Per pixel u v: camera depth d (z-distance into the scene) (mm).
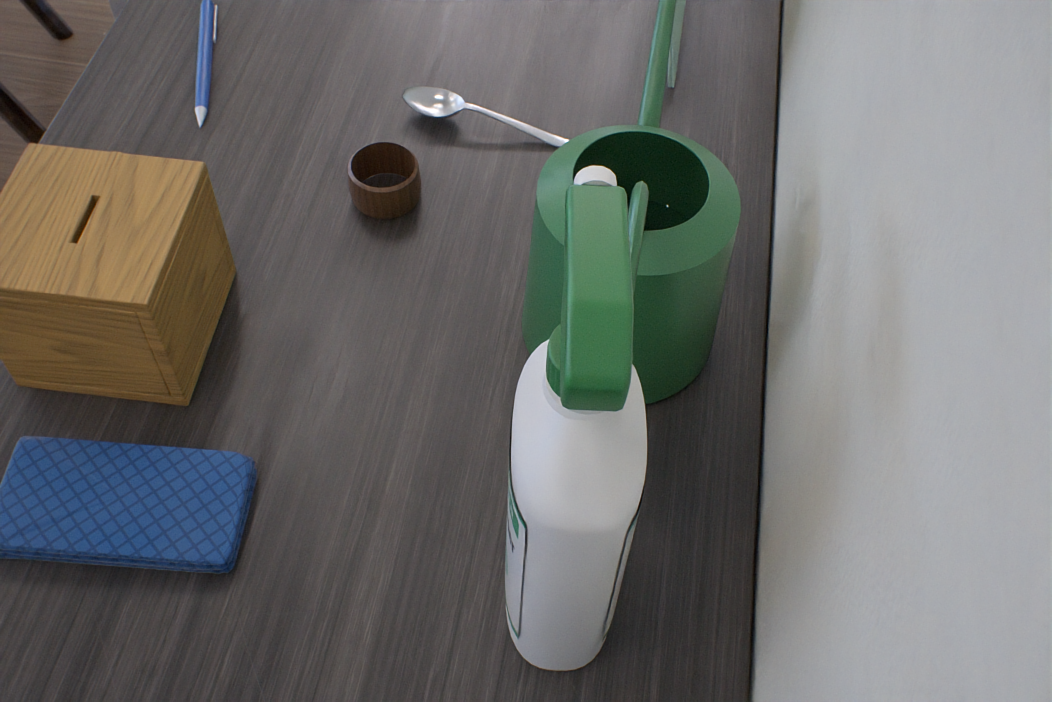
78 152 591
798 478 498
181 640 528
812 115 622
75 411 602
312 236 684
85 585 543
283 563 554
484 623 539
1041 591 224
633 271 467
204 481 561
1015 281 266
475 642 533
